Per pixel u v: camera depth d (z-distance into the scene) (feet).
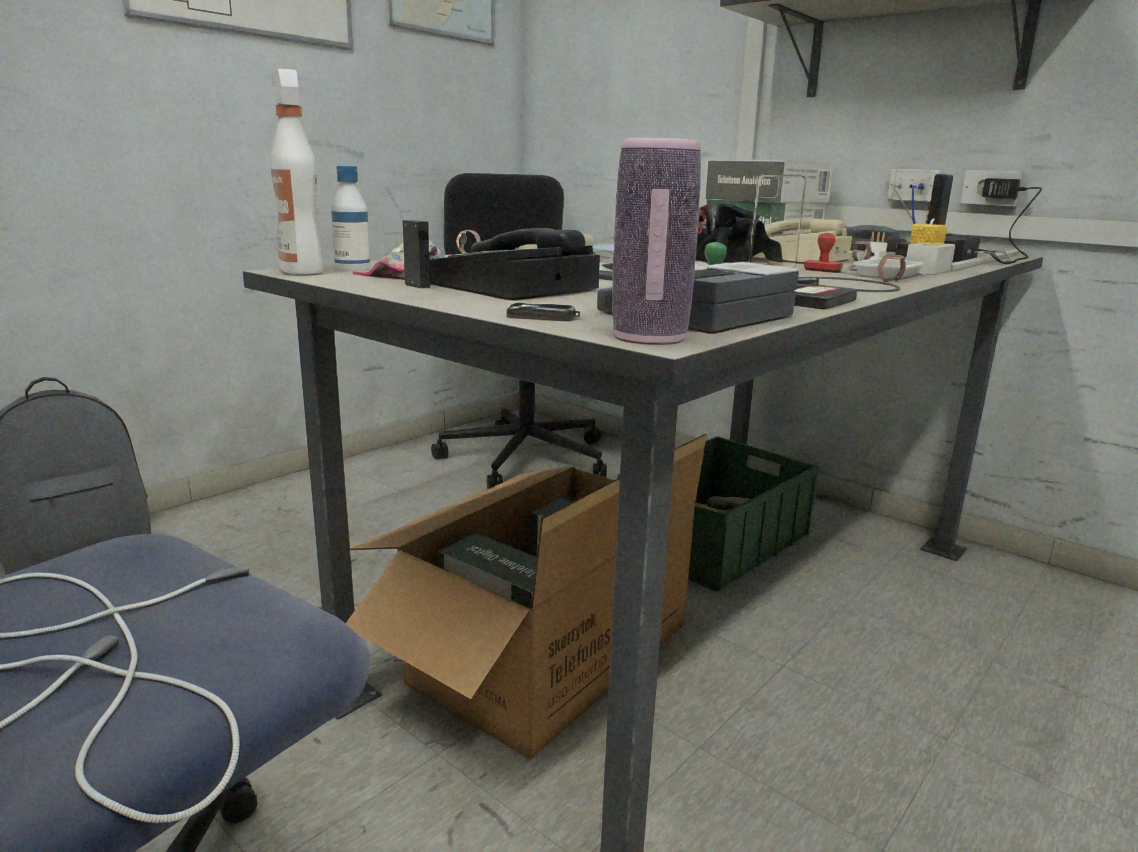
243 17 6.227
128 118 5.794
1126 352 5.508
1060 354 5.790
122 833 1.715
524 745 3.944
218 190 6.427
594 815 3.613
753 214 4.555
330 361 3.738
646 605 2.600
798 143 6.768
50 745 1.899
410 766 3.880
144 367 6.303
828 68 6.453
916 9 5.802
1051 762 4.012
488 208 7.936
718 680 4.619
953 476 6.108
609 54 7.859
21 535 5.354
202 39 6.058
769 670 4.726
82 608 2.498
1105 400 5.660
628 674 2.703
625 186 2.148
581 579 3.968
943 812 3.676
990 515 6.387
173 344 6.438
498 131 8.584
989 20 5.610
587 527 3.852
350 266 3.702
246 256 6.741
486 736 4.105
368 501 6.973
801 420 7.346
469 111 8.216
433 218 8.183
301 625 2.423
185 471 6.767
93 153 5.673
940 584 5.797
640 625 2.612
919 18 5.913
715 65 7.120
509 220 8.070
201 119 6.193
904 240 5.686
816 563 6.070
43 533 5.333
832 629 5.177
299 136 3.367
